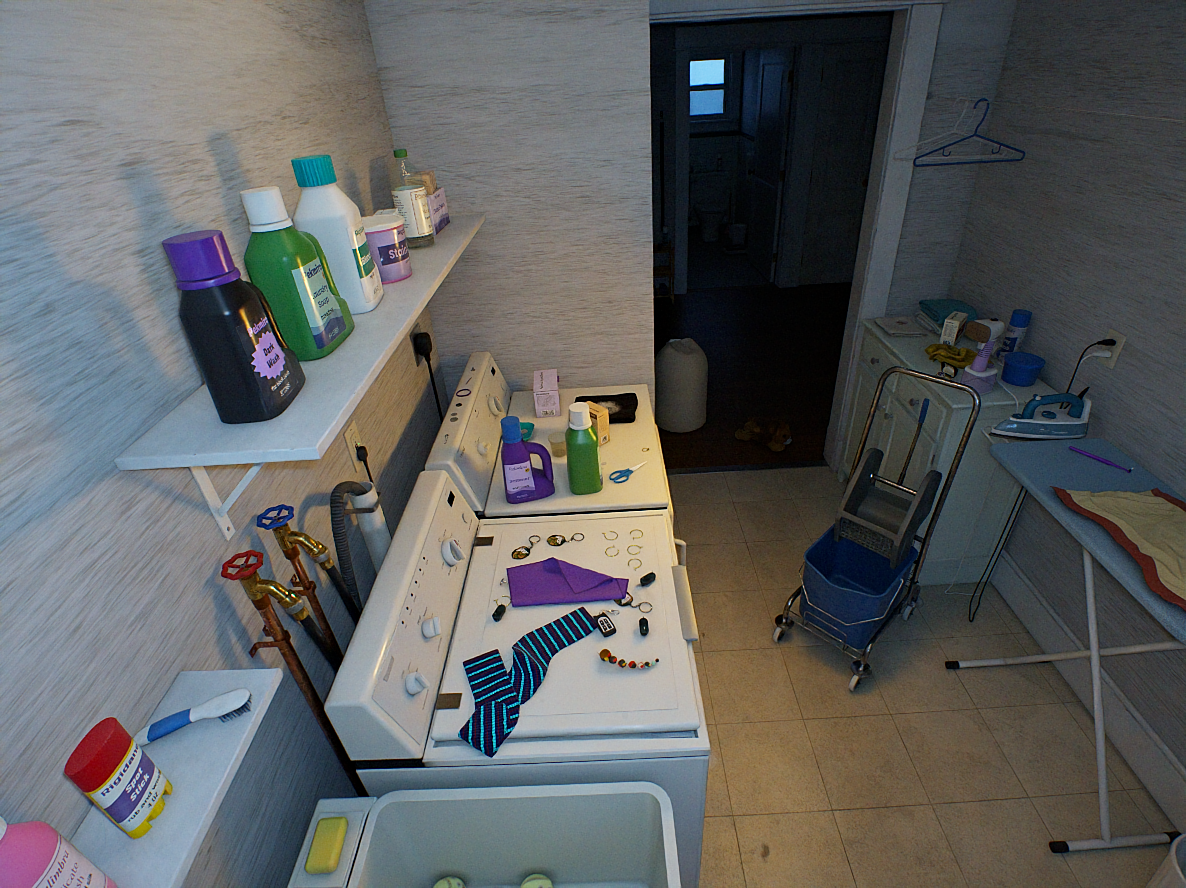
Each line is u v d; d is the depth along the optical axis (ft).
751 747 6.498
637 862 3.844
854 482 6.977
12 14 2.067
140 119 2.683
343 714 3.270
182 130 2.967
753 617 8.023
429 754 3.546
